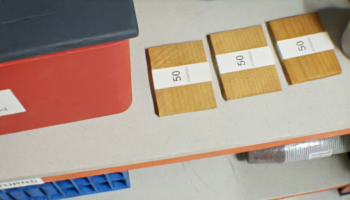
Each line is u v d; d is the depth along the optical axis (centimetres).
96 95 61.5
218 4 76.9
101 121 68.9
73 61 52.2
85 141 67.7
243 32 73.6
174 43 73.1
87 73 55.5
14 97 57.0
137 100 70.2
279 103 69.9
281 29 73.8
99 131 68.3
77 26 48.2
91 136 68.0
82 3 49.3
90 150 67.2
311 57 71.9
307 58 71.8
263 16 76.0
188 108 68.6
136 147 67.3
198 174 105.9
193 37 74.4
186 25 75.3
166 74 70.7
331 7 76.7
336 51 73.4
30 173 65.8
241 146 68.8
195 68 71.0
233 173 105.9
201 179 105.5
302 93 70.5
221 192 104.2
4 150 67.2
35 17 48.7
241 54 72.0
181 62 71.6
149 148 67.3
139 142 67.6
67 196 101.3
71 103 62.3
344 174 105.5
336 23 75.5
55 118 65.8
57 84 56.5
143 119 69.0
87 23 48.3
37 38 47.7
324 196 114.7
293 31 73.7
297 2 77.1
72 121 68.0
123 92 62.9
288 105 69.8
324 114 69.2
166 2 77.1
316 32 73.6
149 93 70.7
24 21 48.5
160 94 69.9
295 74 70.7
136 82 71.4
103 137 67.9
